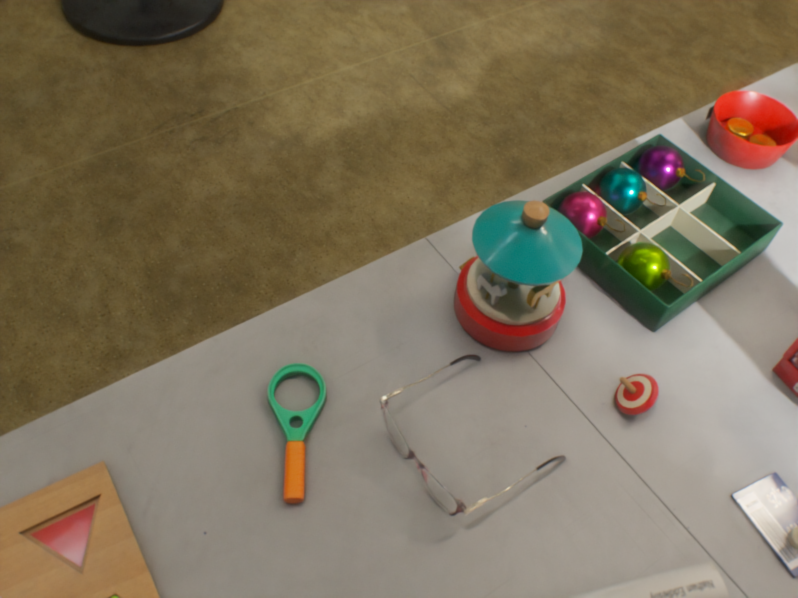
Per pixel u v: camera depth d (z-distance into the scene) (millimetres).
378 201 1607
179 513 719
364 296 890
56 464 740
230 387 805
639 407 799
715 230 992
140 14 1883
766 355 881
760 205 1032
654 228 959
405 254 933
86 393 1286
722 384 853
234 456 758
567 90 1883
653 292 921
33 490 722
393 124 1758
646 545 734
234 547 704
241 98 1774
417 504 742
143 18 1878
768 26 2124
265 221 1549
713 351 879
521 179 1679
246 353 831
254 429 777
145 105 1735
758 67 2002
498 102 1835
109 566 677
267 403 796
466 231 964
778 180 1066
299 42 1920
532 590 701
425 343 857
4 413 1253
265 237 1524
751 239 987
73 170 1596
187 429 772
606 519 747
